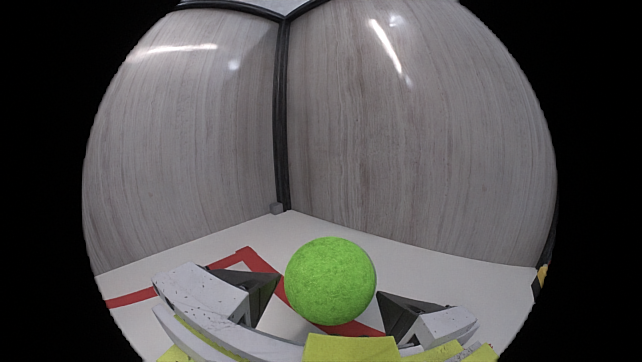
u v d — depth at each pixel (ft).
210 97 0.966
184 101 0.768
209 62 0.776
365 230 1.299
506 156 0.381
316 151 1.450
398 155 0.969
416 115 0.795
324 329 0.478
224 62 0.903
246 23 0.777
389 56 0.727
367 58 0.843
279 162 1.668
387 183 1.078
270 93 1.475
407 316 0.193
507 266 0.372
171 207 0.893
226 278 0.209
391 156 1.006
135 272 0.398
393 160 1.003
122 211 0.420
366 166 1.159
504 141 0.364
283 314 0.552
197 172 1.070
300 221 1.585
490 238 0.553
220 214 1.321
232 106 1.182
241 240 1.188
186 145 0.927
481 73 0.285
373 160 1.107
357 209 1.307
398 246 1.046
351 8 0.615
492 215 0.539
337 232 1.337
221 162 1.250
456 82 0.490
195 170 1.051
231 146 1.298
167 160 0.802
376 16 0.557
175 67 0.505
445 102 0.618
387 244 1.092
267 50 1.207
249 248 1.079
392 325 0.220
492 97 0.315
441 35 0.330
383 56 0.756
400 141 0.931
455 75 0.467
